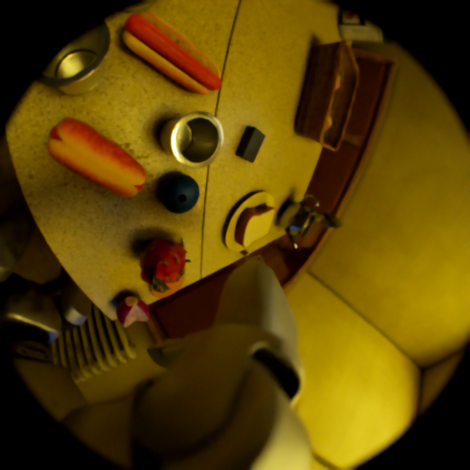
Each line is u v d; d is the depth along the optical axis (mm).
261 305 77
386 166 591
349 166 711
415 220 537
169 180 180
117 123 112
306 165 462
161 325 641
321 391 521
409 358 578
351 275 971
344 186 795
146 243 237
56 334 145
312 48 159
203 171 234
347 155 693
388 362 599
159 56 74
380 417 303
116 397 355
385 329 781
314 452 240
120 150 114
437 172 353
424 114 282
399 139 467
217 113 182
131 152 144
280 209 517
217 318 82
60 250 130
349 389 506
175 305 732
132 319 250
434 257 464
